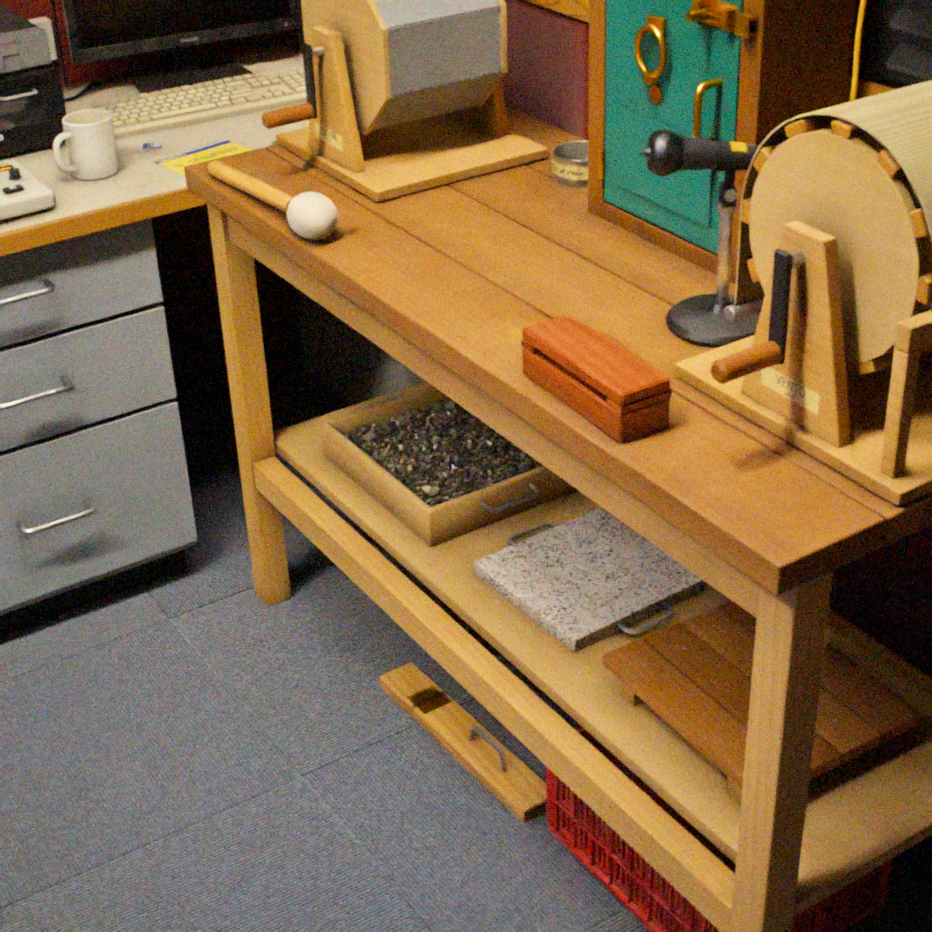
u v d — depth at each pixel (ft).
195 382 11.216
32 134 8.612
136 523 8.931
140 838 7.531
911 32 6.003
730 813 6.084
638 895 7.068
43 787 7.861
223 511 10.055
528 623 7.188
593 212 7.102
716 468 5.167
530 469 8.150
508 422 6.074
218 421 11.083
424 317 6.228
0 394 8.115
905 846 5.949
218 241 8.003
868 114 4.860
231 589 9.306
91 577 8.915
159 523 9.019
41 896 7.218
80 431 8.484
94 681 8.588
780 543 4.777
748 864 5.515
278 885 7.242
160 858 7.412
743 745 6.188
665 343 5.966
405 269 6.640
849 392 5.466
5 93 8.429
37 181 7.965
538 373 5.669
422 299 6.375
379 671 8.593
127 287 8.263
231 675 8.600
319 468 8.439
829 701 6.401
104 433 8.563
